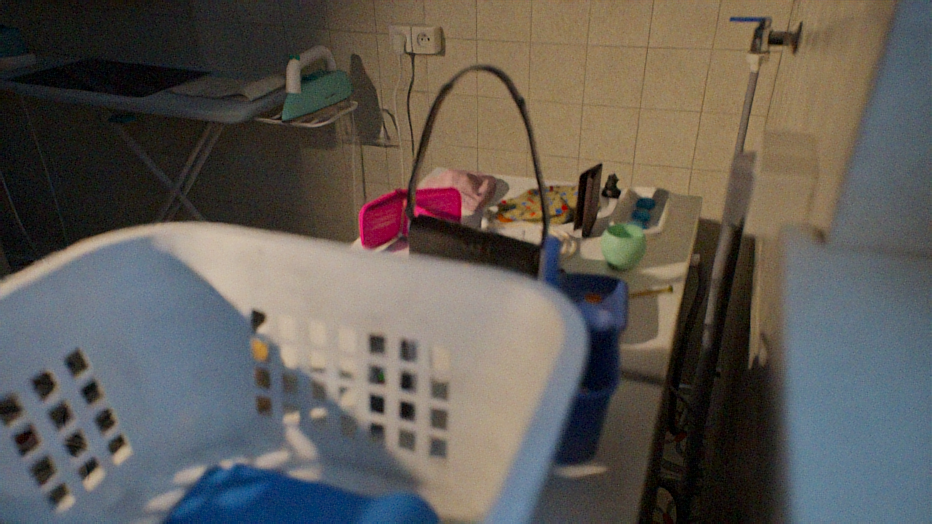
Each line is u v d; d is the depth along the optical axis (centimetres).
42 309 65.9
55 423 215.4
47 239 295.0
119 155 260.2
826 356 42.9
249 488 71.6
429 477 73.6
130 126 252.0
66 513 41.7
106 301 71.6
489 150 208.8
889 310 47.1
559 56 189.3
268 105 192.0
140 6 227.4
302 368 74.8
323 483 71.8
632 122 190.9
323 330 100.4
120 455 80.2
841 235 54.2
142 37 232.6
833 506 33.2
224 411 79.7
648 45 180.9
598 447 79.3
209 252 73.8
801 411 38.7
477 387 68.0
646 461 77.6
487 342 66.0
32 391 65.3
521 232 126.2
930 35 46.9
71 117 259.4
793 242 55.5
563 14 184.2
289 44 215.4
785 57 154.2
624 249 110.7
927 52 47.3
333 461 77.3
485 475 69.8
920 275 50.8
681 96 183.7
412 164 220.0
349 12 204.0
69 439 209.3
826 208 57.3
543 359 60.7
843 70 63.5
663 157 192.5
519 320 63.3
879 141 50.5
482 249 101.2
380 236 119.9
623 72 185.7
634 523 70.5
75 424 69.1
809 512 32.9
